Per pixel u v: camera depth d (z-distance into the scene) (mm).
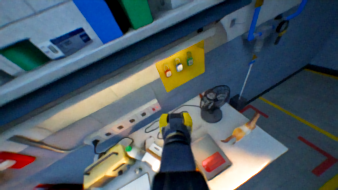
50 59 290
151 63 346
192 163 107
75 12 341
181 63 599
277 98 1565
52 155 647
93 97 536
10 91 205
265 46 907
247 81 1165
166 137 174
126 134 828
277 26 659
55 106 301
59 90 255
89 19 193
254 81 1243
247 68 1000
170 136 156
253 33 680
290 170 1039
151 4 410
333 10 1027
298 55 1332
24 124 295
